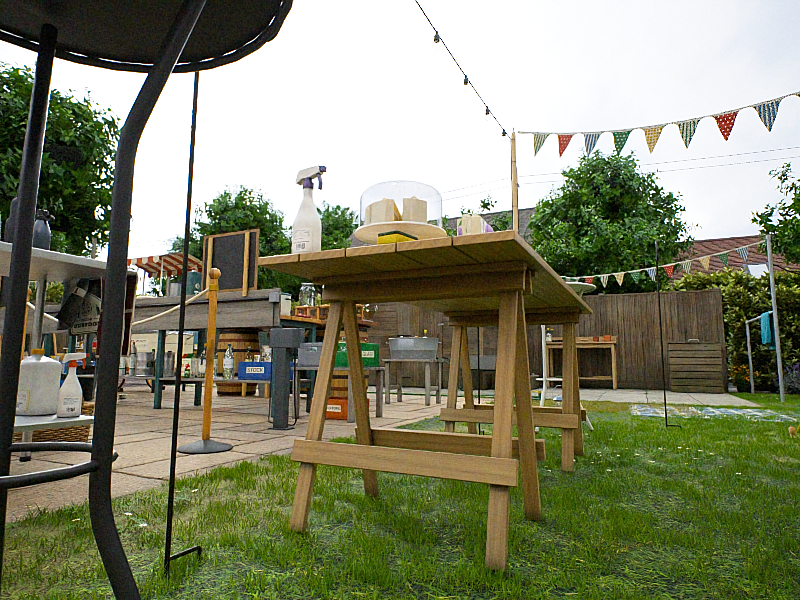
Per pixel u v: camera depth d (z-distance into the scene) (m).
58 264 2.018
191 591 1.011
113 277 0.563
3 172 11.283
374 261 1.319
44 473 0.480
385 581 1.026
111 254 0.566
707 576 1.101
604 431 3.333
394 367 9.473
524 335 1.410
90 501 0.533
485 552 1.204
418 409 5.002
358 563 1.086
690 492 1.797
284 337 3.507
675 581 1.074
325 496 1.732
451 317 2.634
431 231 1.459
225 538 1.268
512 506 1.628
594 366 9.658
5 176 11.297
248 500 1.675
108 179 13.941
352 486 1.874
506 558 1.118
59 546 1.249
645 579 1.083
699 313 8.983
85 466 0.518
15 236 0.660
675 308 9.158
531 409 1.437
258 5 0.759
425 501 1.624
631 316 9.471
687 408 5.249
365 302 1.643
